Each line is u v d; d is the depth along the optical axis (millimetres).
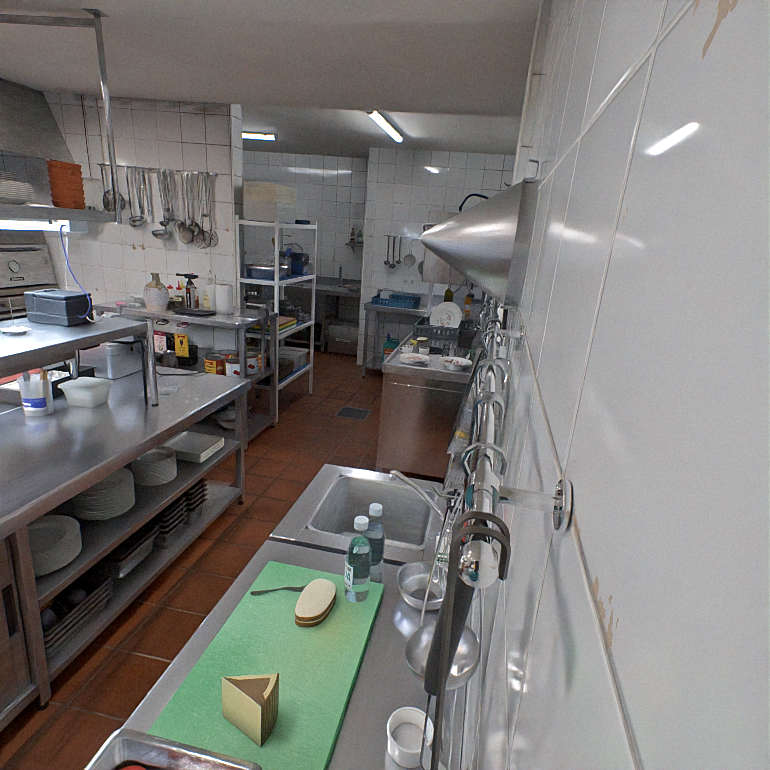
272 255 7462
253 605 1189
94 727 1796
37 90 4000
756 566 89
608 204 255
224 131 3838
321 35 2235
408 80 2785
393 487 1841
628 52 264
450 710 995
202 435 2940
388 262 6097
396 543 1887
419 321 4545
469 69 2520
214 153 3901
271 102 3602
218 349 4384
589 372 242
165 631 2206
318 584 1227
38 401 2226
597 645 173
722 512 102
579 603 203
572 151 440
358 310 7432
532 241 791
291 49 2452
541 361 443
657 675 123
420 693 1025
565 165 479
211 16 2005
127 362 2860
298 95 3329
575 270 328
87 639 1994
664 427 138
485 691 553
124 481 2179
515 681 346
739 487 97
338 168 6914
